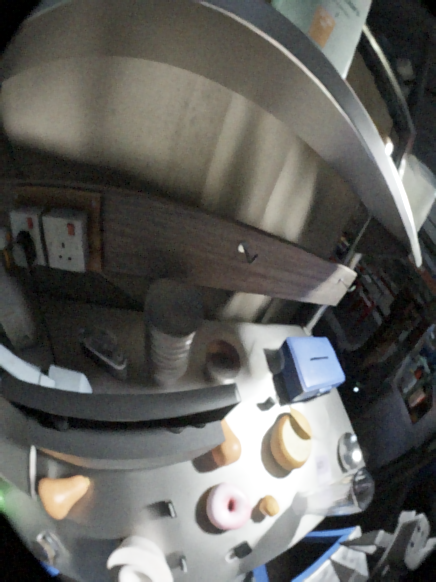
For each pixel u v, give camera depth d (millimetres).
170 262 345
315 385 464
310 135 219
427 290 4156
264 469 333
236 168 433
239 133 384
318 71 73
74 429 101
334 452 405
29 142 158
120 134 279
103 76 192
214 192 458
